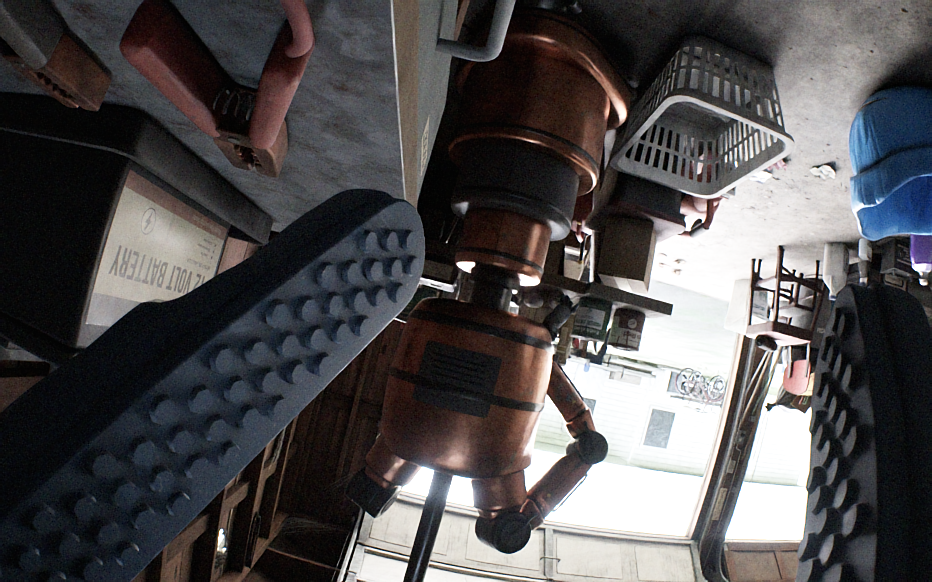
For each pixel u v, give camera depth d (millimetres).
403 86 219
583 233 2701
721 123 1645
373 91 199
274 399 57
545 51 1185
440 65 392
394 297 75
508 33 1175
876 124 1048
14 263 299
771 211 2229
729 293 4009
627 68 1404
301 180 364
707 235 2855
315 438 3928
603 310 1609
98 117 271
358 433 3952
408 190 376
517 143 1200
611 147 2167
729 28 1184
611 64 1257
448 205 1805
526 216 1242
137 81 232
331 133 257
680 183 1734
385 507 1261
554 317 1524
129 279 350
